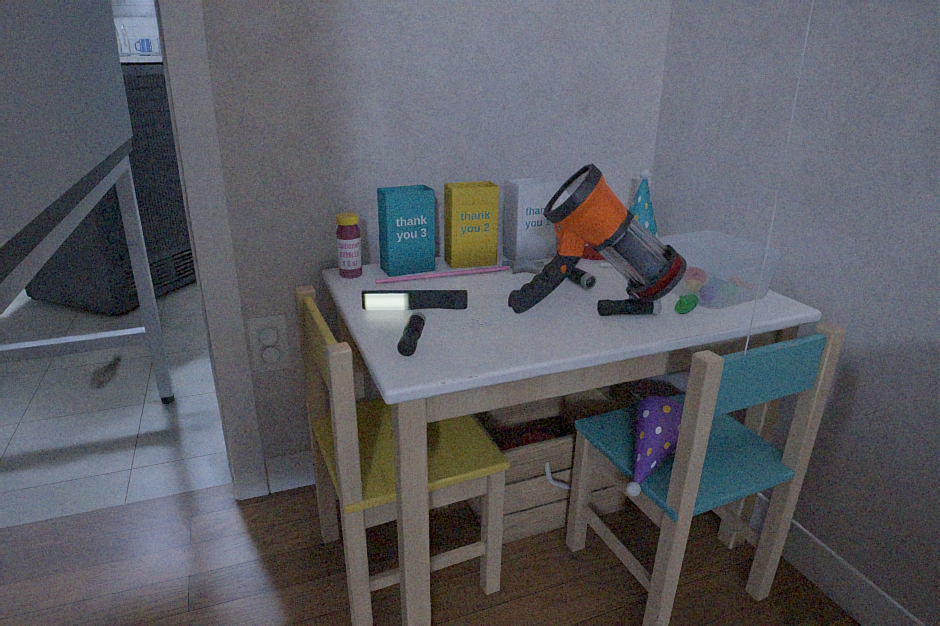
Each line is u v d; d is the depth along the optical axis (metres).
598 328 0.876
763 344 0.964
